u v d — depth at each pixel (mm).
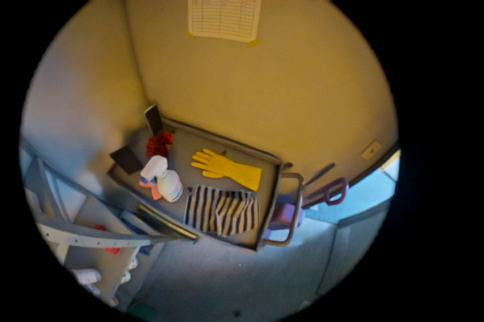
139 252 622
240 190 515
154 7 274
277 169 584
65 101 275
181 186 503
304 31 202
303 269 799
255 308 582
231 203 467
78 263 242
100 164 536
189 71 473
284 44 263
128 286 437
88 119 407
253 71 376
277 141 553
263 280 811
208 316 547
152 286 750
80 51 239
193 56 414
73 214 379
